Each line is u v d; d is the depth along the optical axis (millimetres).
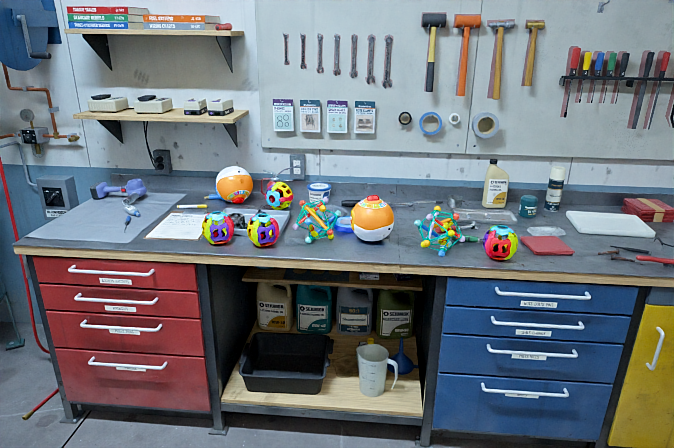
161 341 2031
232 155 2500
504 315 1846
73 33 2131
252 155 2491
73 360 2109
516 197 2439
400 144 2378
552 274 1760
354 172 2477
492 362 1927
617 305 1791
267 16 2218
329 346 2335
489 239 1787
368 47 2228
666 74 2162
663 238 2037
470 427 2054
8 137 2571
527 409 1995
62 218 2149
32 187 2661
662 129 2248
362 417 2108
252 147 2475
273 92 2340
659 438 1991
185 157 2526
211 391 2128
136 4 2273
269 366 2353
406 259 1822
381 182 2479
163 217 2194
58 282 1968
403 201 2439
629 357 1888
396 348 2506
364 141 2388
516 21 2137
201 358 2046
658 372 1879
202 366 2060
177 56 2343
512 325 1812
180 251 1863
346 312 2553
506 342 1889
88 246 1896
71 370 2130
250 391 2192
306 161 2478
